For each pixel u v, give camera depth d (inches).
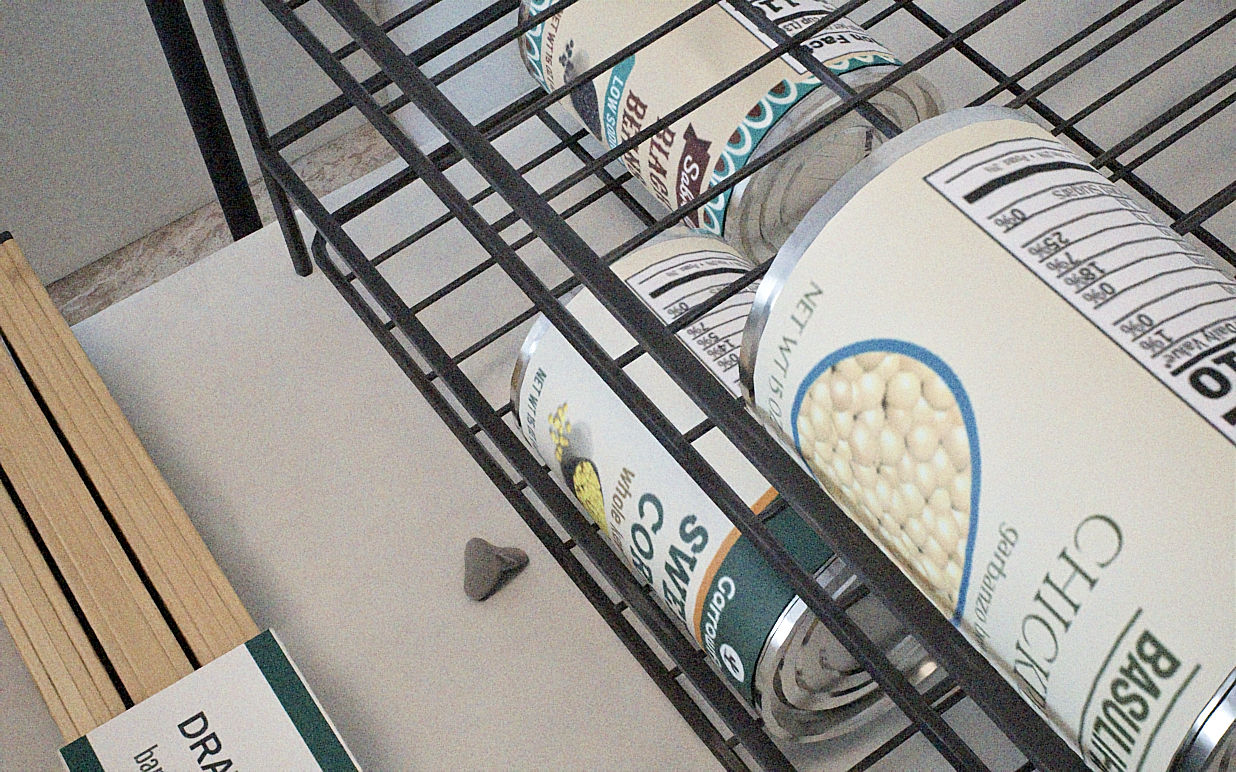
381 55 17.39
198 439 24.24
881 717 20.74
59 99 63.35
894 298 13.15
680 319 16.85
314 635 22.22
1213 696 11.39
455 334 24.83
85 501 20.48
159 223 68.72
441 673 21.71
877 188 13.53
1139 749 11.87
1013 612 12.50
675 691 20.31
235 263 26.08
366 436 23.96
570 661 21.62
